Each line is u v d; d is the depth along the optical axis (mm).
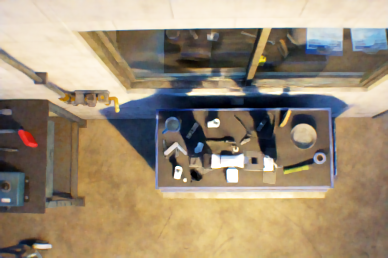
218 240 3644
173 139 2755
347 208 3629
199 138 2749
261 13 1504
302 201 3651
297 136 2711
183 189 2785
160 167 2739
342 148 3687
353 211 3624
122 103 3105
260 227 3642
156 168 2731
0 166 2875
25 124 2900
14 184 2751
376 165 3659
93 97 2652
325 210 3635
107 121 3795
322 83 2686
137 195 3713
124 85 2680
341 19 1547
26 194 2836
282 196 2747
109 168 3749
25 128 2897
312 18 1543
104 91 2666
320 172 2695
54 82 2478
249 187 2706
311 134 2705
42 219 3723
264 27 1637
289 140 2725
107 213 3706
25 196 2835
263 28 1745
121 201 3713
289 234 3625
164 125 2767
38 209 2832
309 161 2705
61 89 2656
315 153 2709
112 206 3711
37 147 2879
